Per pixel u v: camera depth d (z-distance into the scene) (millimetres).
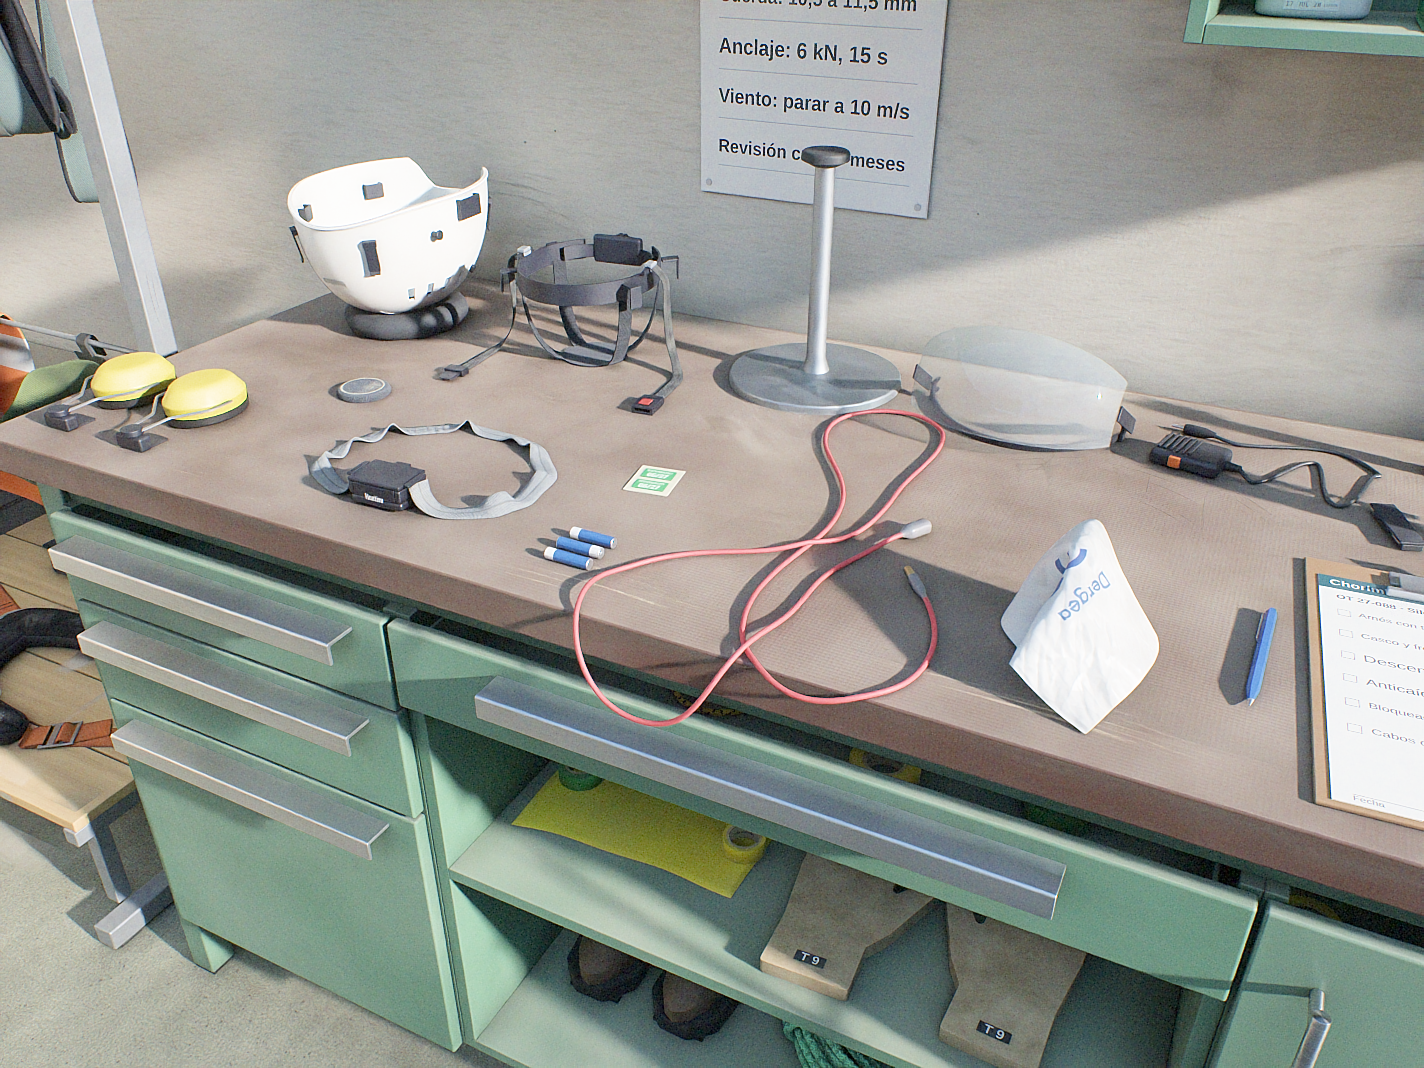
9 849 1858
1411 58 1090
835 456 1176
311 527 1046
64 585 2135
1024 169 1293
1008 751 796
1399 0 1047
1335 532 1046
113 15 1804
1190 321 1286
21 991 1624
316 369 1374
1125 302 1309
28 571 2176
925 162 1335
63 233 2097
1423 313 1181
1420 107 1104
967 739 808
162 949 1688
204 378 1238
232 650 1202
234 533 1088
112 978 1644
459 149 1624
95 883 1797
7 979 1642
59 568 1219
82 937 1707
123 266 1459
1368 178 1149
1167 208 1245
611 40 1447
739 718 1065
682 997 1365
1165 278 1278
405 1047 1550
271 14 1665
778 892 1210
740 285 1521
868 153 1360
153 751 1314
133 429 1173
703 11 1373
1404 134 1119
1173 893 803
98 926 1675
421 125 1635
